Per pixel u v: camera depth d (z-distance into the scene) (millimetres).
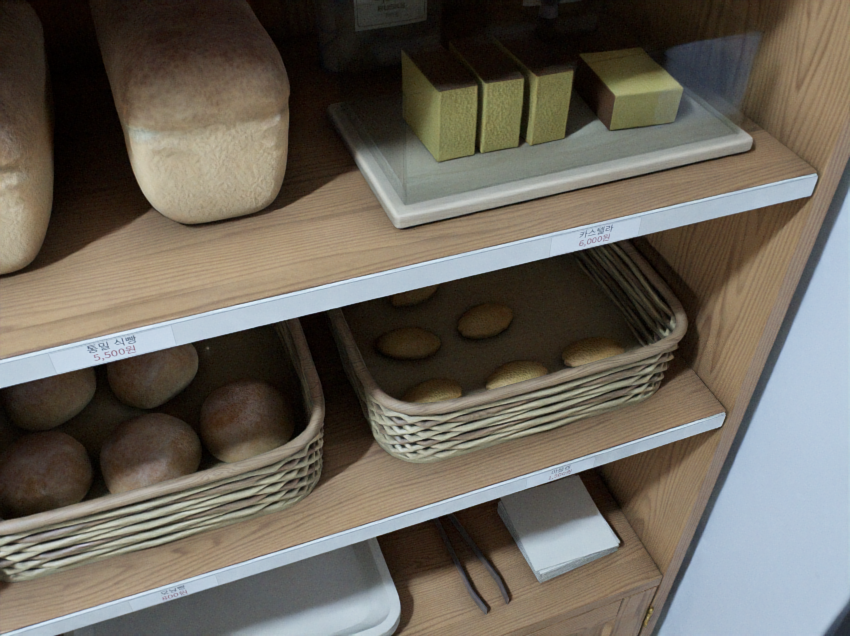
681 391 838
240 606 979
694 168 629
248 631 956
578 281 955
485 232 567
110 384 801
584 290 943
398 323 900
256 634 953
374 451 780
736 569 967
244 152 540
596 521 1065
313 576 1009
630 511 1082
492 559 1050
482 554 1040
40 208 512
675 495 960
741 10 668
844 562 784
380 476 758
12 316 501
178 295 517
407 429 733
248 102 515
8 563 655
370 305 921
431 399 792
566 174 596
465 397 717
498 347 874
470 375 844
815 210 653
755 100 679
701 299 820
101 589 672
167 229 567
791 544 856
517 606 1003
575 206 591
